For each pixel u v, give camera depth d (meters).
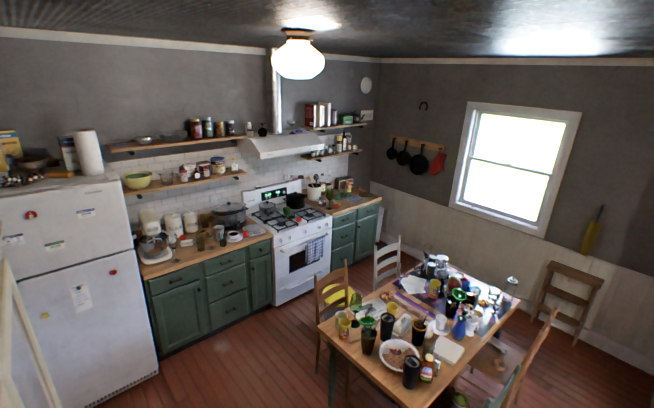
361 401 2.519
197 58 2.794
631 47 1.828
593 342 3.134
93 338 2.198
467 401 1.869
